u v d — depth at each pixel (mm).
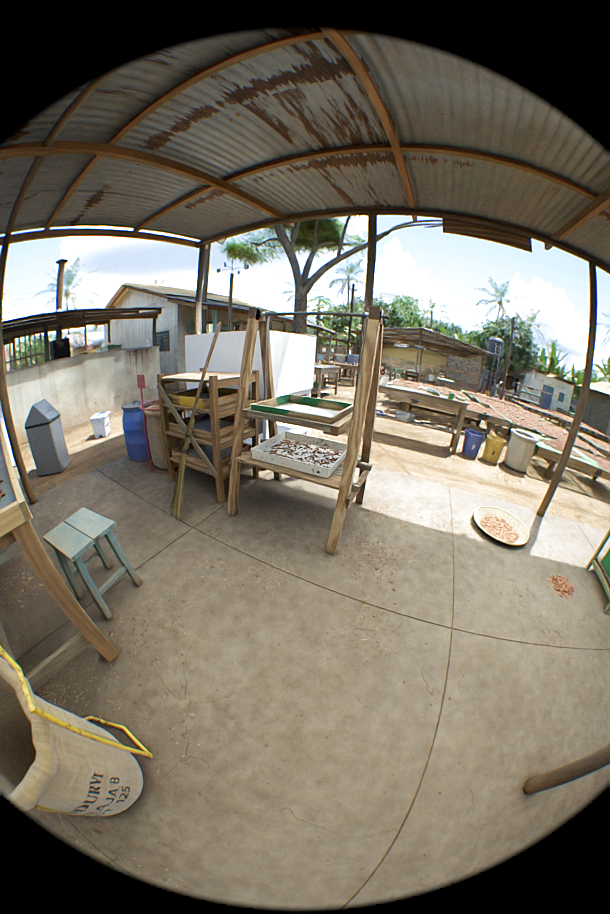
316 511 2026
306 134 762
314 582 1388
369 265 1940
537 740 374
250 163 1106
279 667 922
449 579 1389
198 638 1003
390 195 1517
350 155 979
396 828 236
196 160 948
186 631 1024
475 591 1280
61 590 589
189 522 1780
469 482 2642
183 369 6864
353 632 1097
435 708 703
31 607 836
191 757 502
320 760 551
